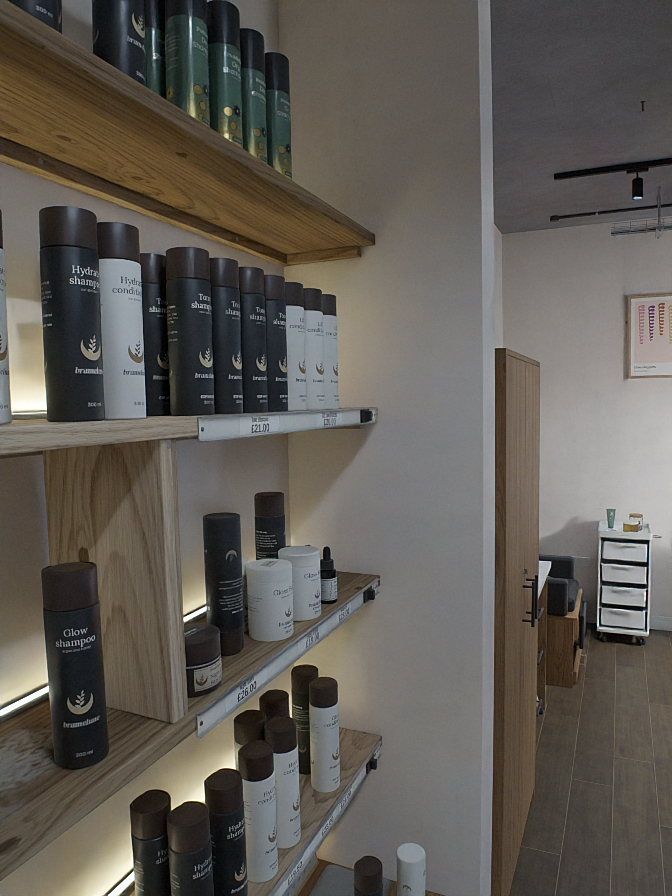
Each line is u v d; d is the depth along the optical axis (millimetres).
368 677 1296
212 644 757
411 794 1277
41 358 754
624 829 2618
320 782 1096
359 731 1305
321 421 996
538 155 3462
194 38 711
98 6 607
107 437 581
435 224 1166
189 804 769
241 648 881
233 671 818
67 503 720
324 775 1094
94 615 600
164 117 645
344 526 1291
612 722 3514
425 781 1262
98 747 604
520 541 2211
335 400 1080
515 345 5193
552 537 5193
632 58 2436
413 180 1176
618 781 2960
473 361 1158
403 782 1282
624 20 2179
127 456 678
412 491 1226
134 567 686
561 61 2465
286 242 1175
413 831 1282
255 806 875
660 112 2917
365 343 1241
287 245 1198
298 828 968
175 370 729
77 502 714
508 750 2060
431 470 1207
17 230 719
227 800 801
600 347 4929
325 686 1093
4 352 557
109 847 861
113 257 611
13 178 711
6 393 560
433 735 1248
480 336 1149
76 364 566
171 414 742
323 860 1363
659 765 3076
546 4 2091
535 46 2356
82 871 815
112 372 618
